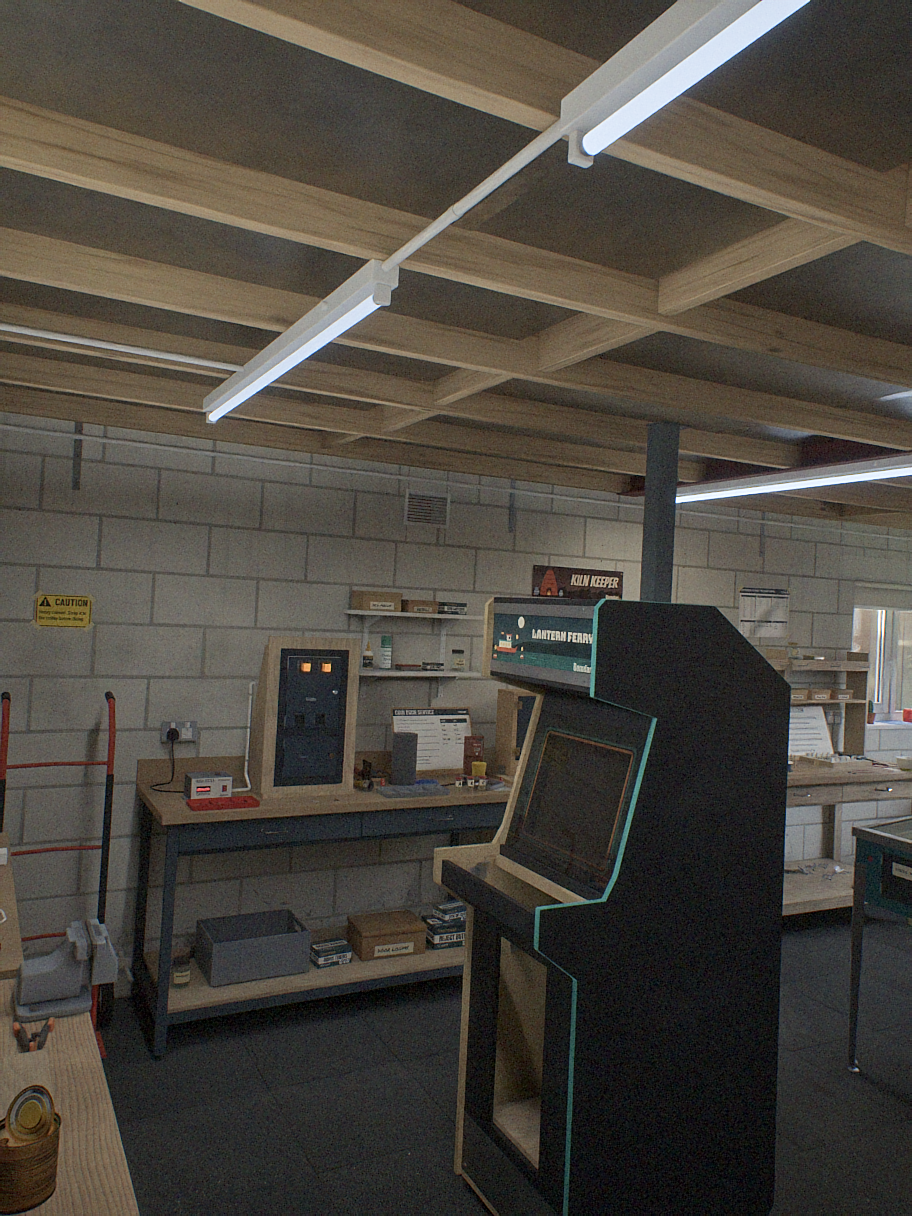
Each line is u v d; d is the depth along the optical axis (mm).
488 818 4004
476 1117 2672
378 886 4403
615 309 2051
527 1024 2841
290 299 2302
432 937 4084
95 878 3803
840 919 5364
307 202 1711
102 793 3811
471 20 1204
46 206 1876
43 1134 1231
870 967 4642
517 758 4459
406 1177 2752
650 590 3155
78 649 3760
